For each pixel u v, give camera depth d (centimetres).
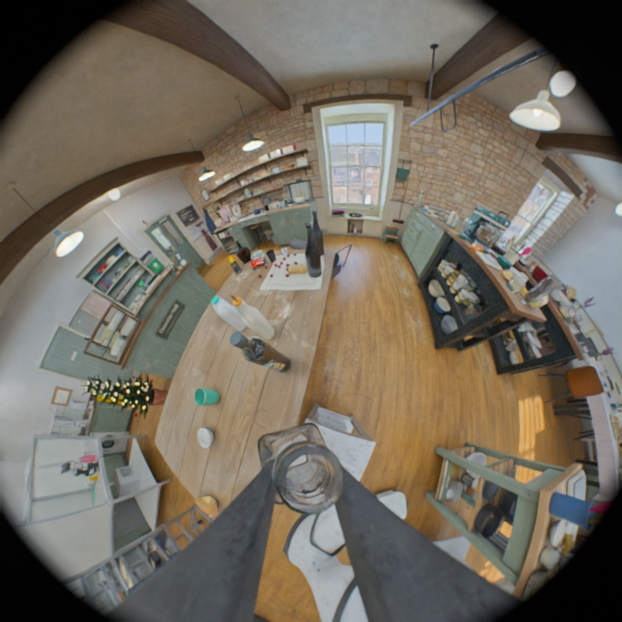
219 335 63.1
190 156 89.1
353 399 96.0
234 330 62.9
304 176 162.3
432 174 80.3
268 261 93.7
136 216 96.0
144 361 82.8
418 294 138.6
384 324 128.4
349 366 113.6
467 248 51.0
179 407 41.4
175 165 79.8
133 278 129.4
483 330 52.4
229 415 39.2
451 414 56.9
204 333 66.4
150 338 93.0
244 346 23.4
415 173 94.2
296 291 69.6
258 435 34.1
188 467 23.1
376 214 209.5
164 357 111.1
